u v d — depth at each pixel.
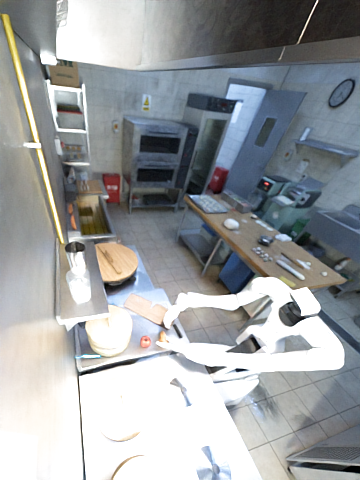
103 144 3.654
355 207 2.915
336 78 2.928
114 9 1.534
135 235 3.557
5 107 0.452
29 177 0.593
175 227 3.913
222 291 2.746
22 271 0.398
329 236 2.819
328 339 0.771
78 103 3.087
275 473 1.441
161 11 1.343
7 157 0.412
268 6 0.690
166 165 3.500
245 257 1.978
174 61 1.208
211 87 3.422
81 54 1.663
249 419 1.670
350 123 2.854
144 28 1.622
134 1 1.529
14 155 0.467
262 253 1.976
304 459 1.281
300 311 0.826
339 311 2.694
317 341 0.794
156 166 3.416
